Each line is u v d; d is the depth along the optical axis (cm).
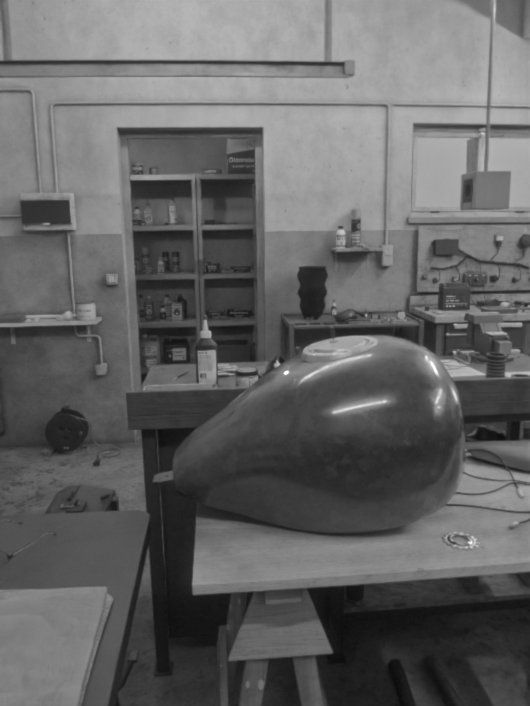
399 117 368.3
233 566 109.3
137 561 116.9
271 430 115.2
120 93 351.2
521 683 179.2
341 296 388.1
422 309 375.5
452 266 384.6
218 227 533.4
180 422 165.9
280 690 178.8
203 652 195.9
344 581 106.2
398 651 194.9
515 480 143.1
